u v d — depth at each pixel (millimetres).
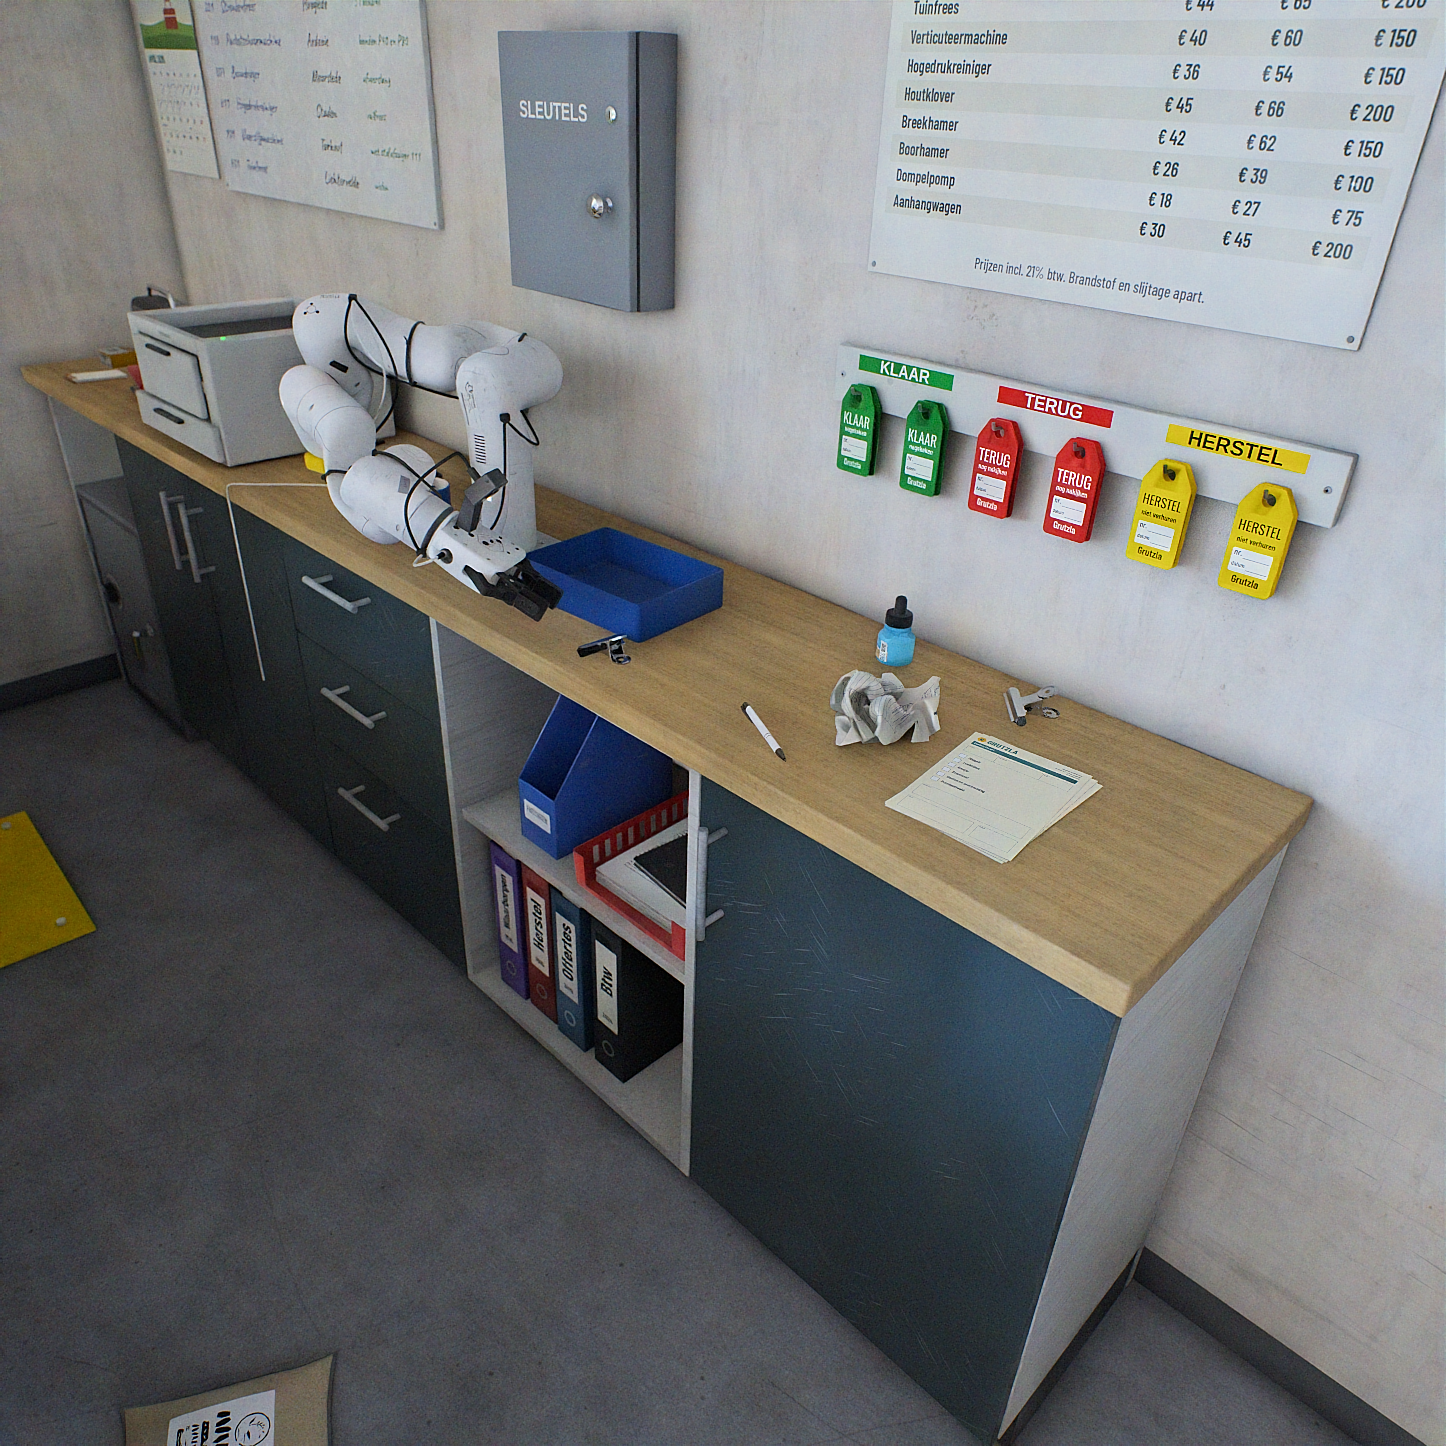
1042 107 1190
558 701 1743
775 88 1428
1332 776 1214
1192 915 1043
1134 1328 1618
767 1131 1490
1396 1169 1316
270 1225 1712
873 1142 1328
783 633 1552
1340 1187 1378
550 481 2069
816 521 1628
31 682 3049
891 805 1182
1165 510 1209
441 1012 2114
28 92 2559
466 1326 1584
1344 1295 1427
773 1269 1678
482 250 1980
